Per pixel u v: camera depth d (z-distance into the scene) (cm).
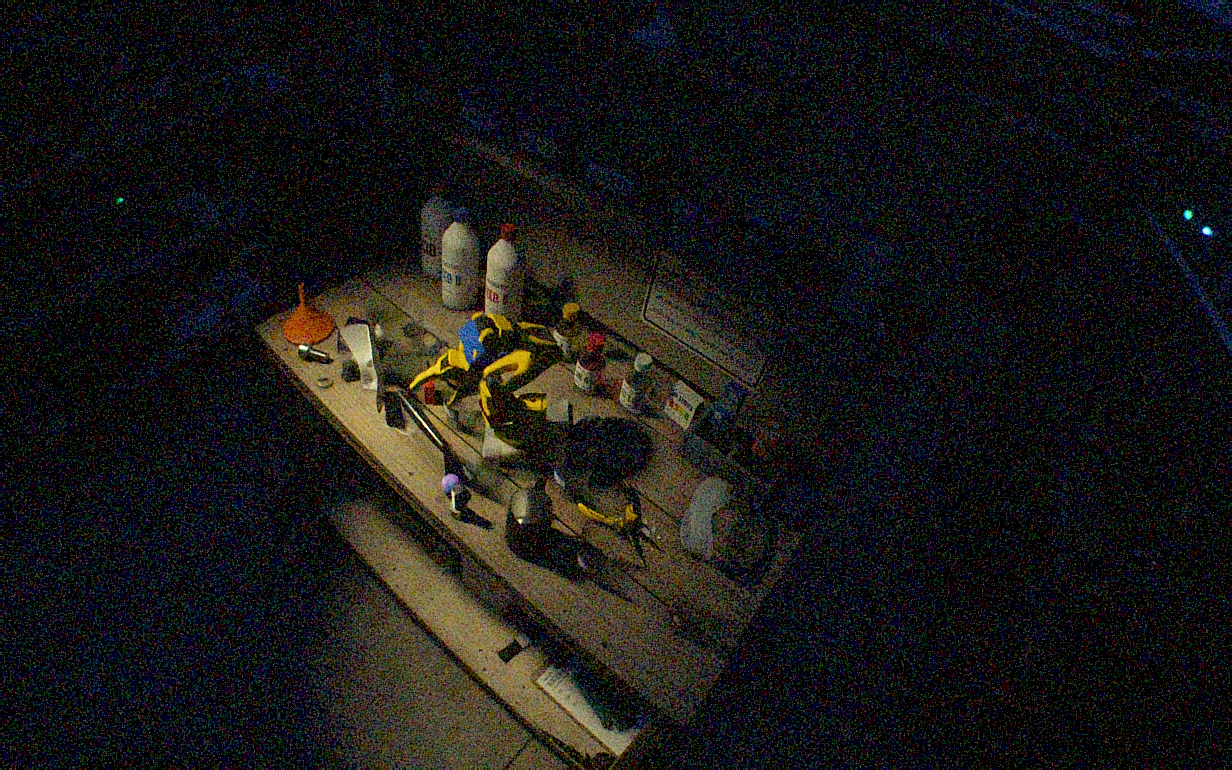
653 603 91.6
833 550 212.8
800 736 160.5
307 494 186.2
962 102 66.9
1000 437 284.7
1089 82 329.3
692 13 83.8
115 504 163.2
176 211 182.3
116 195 248.3
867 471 246.2
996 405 305.4
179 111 157.9
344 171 267.0
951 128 69.6
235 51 154.0
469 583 150.3
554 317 137.8
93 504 160.4
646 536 98.5
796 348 104.3
